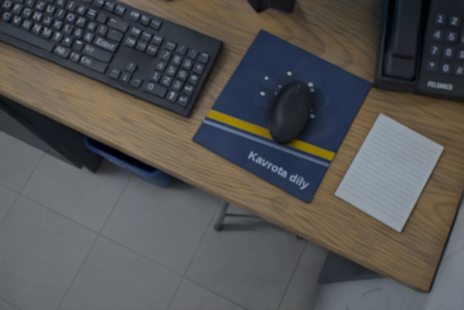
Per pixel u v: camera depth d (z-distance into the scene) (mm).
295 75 716
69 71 728
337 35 738
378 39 727
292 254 1545
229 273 1531
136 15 726
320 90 708
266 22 747
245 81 715
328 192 667
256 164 677
